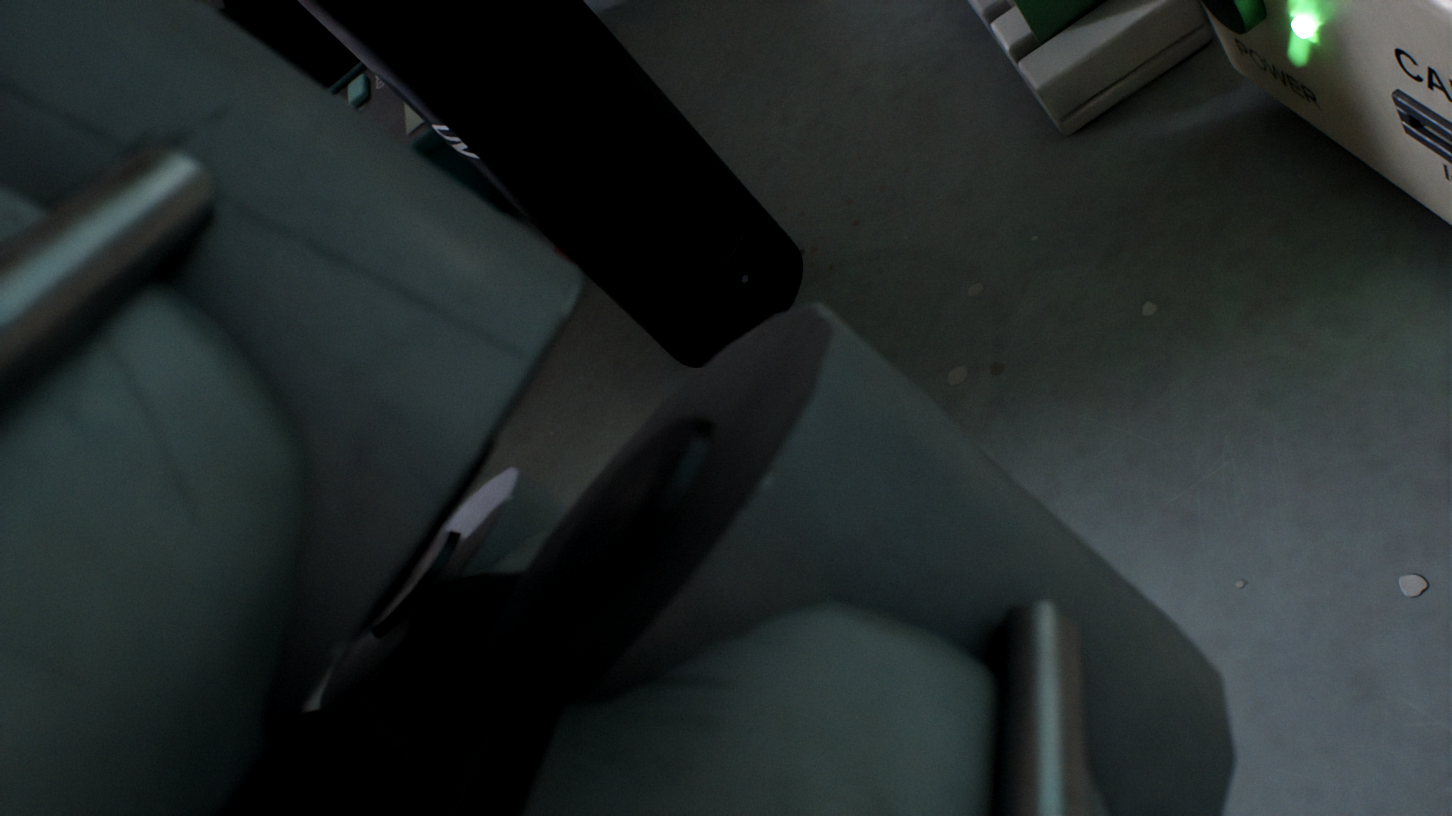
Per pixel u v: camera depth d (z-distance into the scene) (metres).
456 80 0.244
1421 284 0.213
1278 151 0.244
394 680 0.063
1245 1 0.209
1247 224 0.239
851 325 0.285
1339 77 0.203
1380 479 0.199
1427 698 0.179
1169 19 0.263
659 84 0.389
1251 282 0.232
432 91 0.246
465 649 0.052
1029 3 0.270
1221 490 0.213
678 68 0.387
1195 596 0.206
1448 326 0.206
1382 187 0.227
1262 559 0.203
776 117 0.344
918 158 0.302
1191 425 0.223
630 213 0.269
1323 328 0.219
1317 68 0.209
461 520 0.073
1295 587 0.198
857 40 0.342
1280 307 0.226
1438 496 0.193
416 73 0.243
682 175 0.273
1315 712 0.186
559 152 0.257
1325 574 0.196
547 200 0.266
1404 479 0.197
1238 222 0.240
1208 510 0.213
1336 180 0.233
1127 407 0.232
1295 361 0.218
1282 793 0.183
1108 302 0.248
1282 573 0.200
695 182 0.275
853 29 0.346
